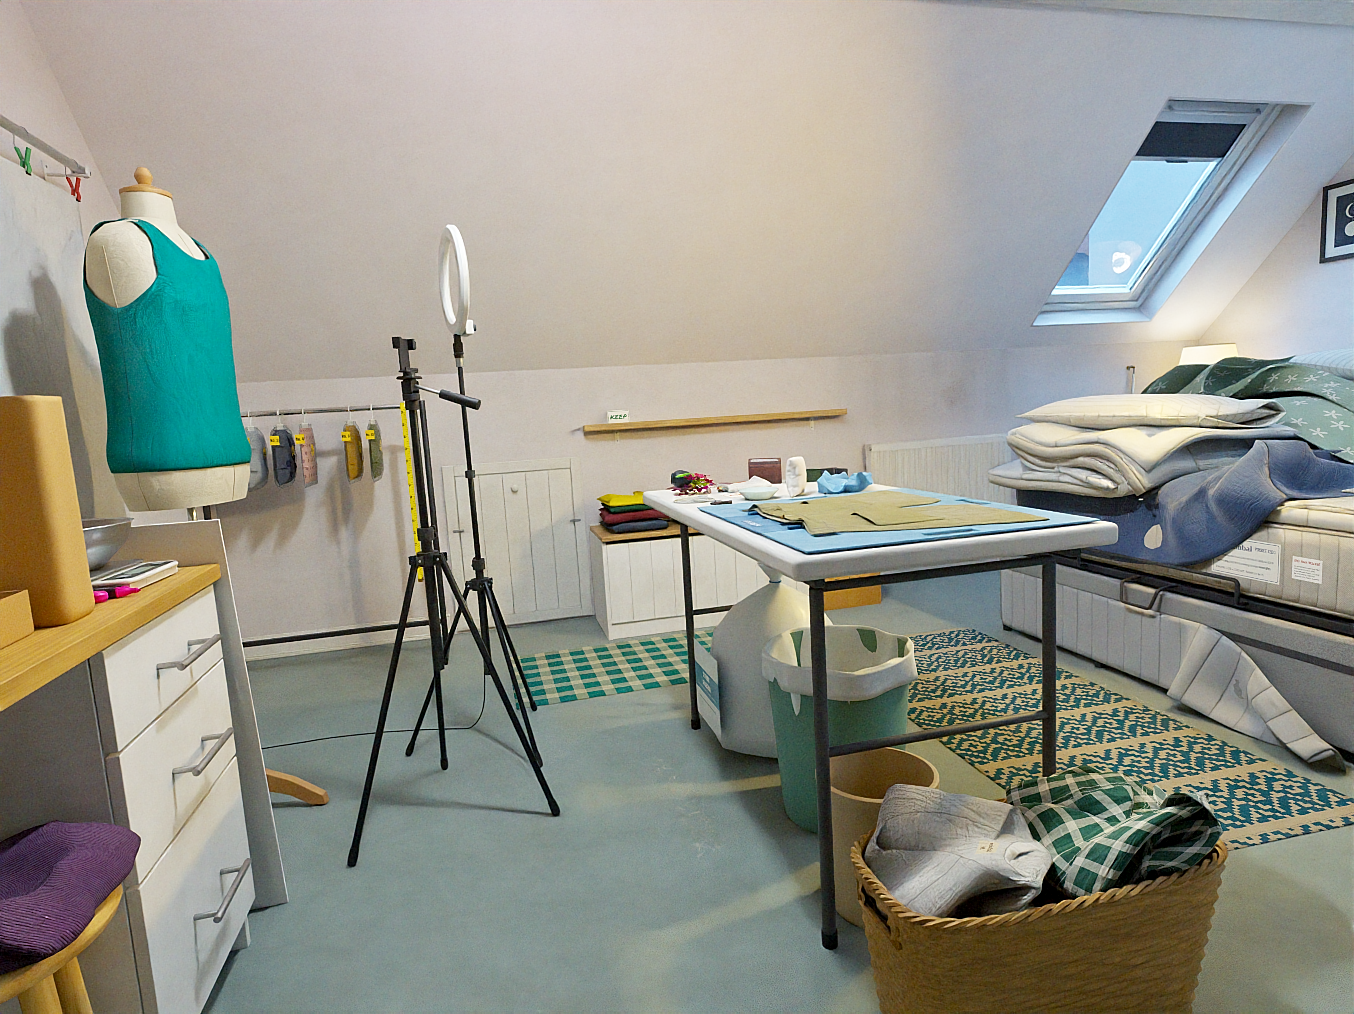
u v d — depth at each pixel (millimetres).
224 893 1363
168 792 1178
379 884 1690
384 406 3176
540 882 1661
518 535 3649
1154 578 2521
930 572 1380
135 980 1075
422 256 3027
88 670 1020
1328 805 1781
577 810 1952
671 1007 1294
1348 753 2017
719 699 2164
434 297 3181
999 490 4197
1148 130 3319
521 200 2937
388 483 3490
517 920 1541
